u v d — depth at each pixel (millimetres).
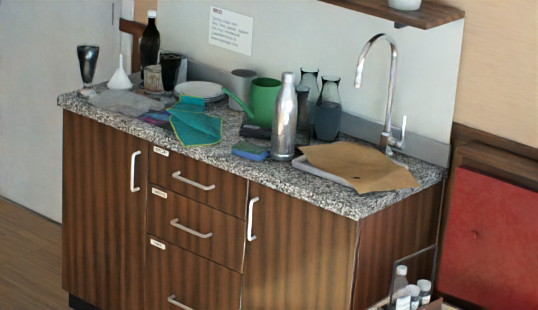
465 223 4448
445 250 4516
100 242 5091
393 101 4592
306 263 4439
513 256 4352
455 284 4519
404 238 4510
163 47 5318
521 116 4382
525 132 4388
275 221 4481
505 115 4421
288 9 4860
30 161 6114
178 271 4850
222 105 5019
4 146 6212
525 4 4268
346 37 4723
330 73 4810
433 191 4571
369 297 4443
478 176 4387
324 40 4790
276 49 4944
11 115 6120
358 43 4696
